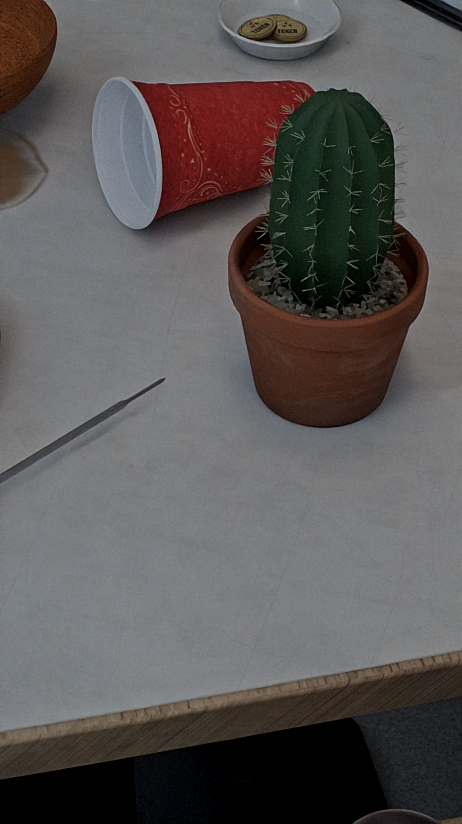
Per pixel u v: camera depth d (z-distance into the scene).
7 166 0.952
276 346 0.769
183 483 0.778
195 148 0.878
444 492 0.778
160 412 0.812
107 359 0.838
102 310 0.865
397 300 0.781
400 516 0.767
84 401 0.816
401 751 1.569
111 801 1.504
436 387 0.829
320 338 0.750
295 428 0.806
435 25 1.074
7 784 1.513
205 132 0.882
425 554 0.750
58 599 0.727
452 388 0.828
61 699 0.689
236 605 0.727
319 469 0.787
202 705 0.690
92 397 0.818
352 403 0.794
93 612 0.722
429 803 1.528
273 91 0.914
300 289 0.769
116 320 0.859
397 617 0.724
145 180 0.934
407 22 1.075
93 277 0.883
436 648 0.712
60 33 1.057
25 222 0.916
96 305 0.867
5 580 0.734
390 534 0.758
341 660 0.707
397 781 1.545
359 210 0.733
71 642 0.710
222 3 1.054
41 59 0.940
